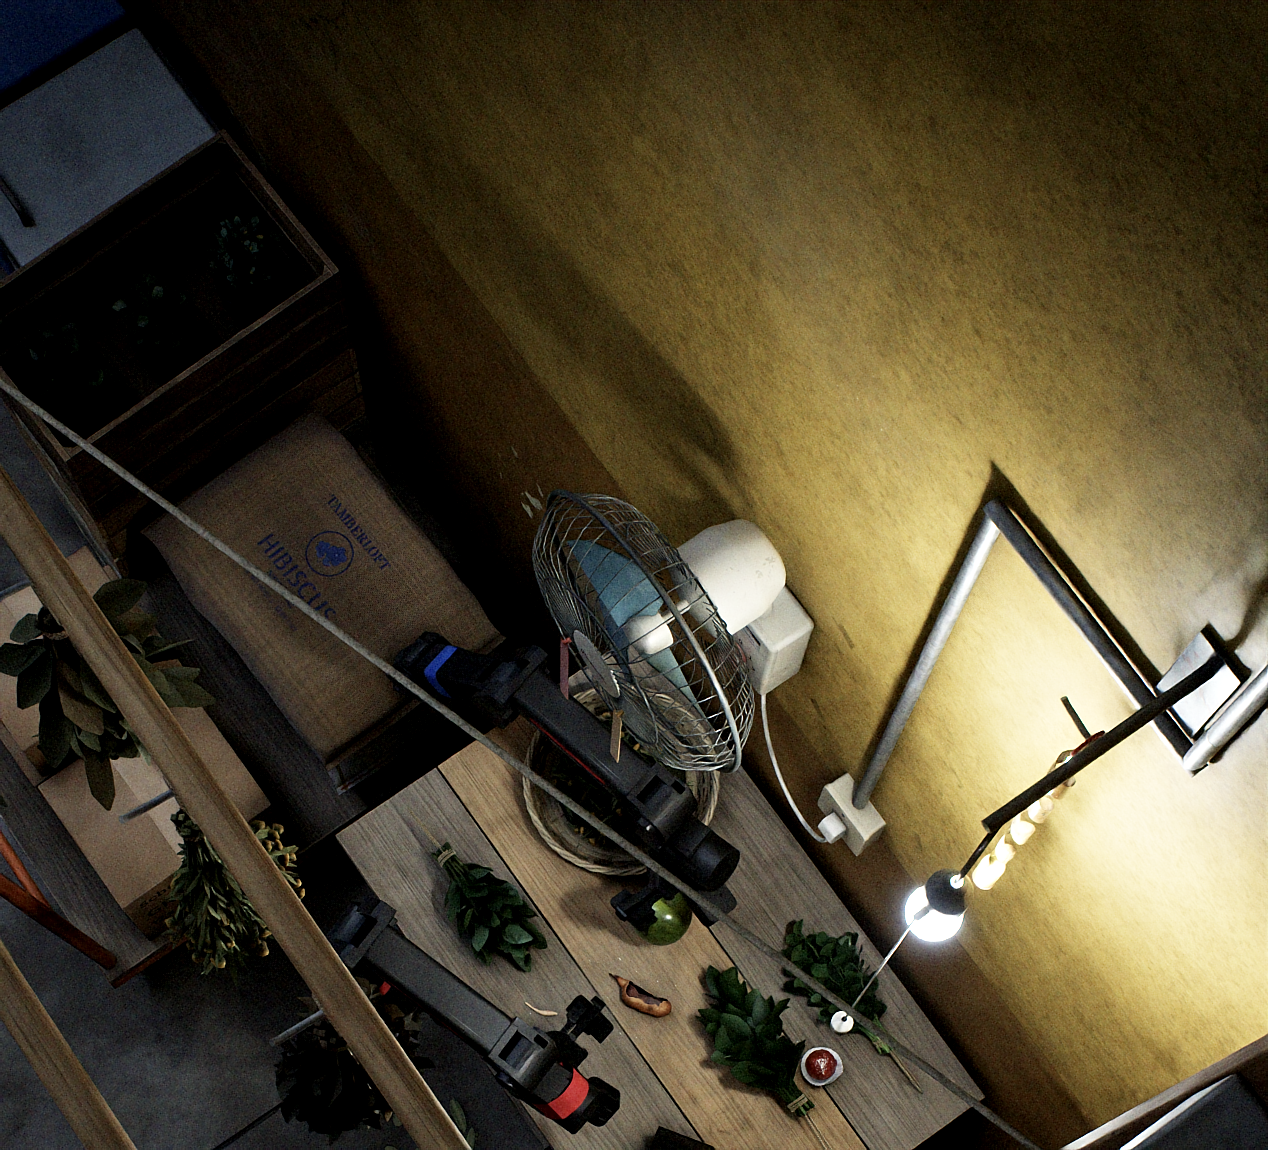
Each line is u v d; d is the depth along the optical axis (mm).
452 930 3073
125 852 3465
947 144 1586
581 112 2186
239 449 3647
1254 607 1597
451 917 3027
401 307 3328
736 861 2777
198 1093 3837
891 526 2126
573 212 2387
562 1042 2760
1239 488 1517
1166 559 1673
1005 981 2681
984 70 1481
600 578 2256
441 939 3070
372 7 2570
